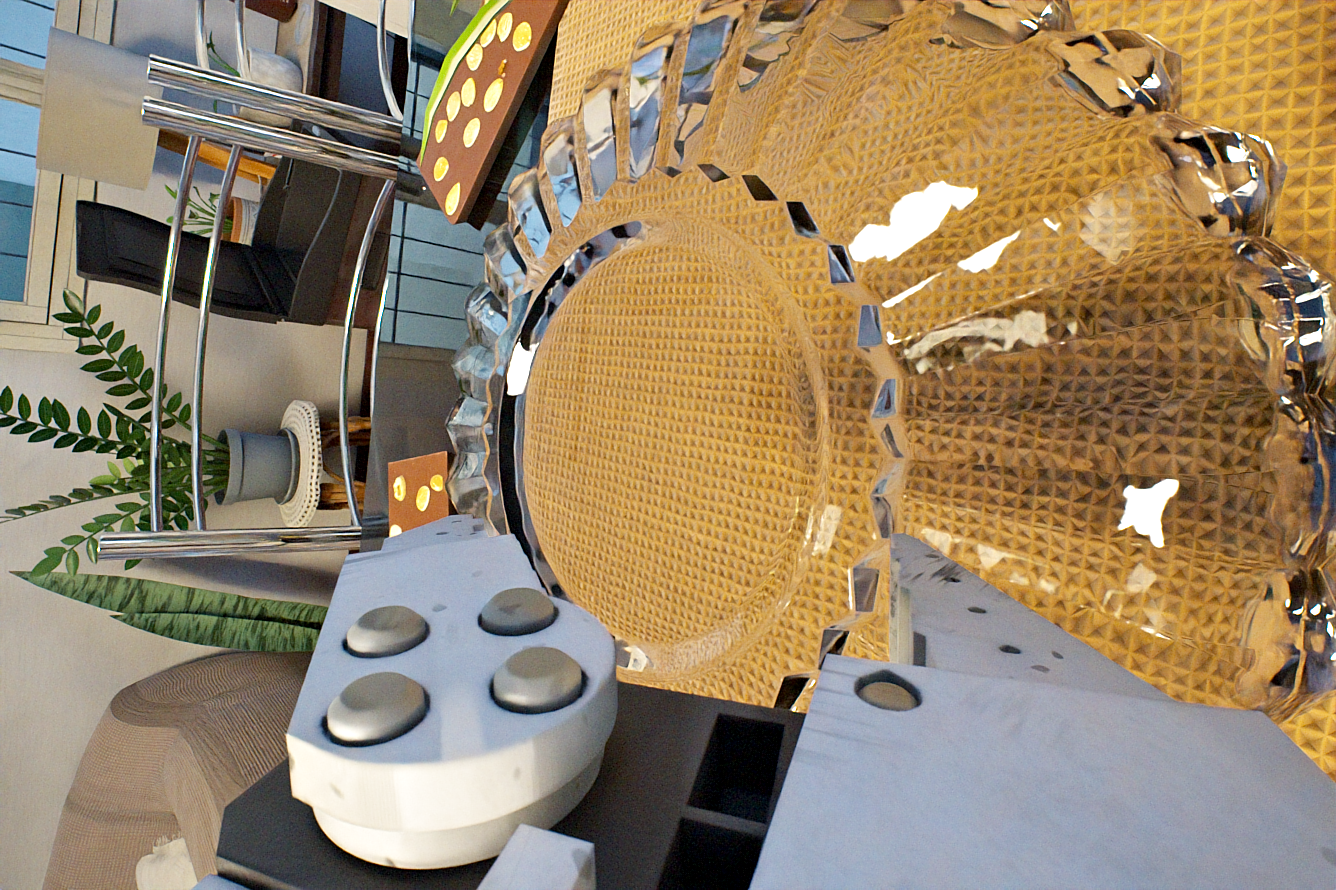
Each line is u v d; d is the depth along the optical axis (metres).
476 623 0.051
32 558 1.619
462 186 0.379
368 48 2.134
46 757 1.646
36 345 1.604
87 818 1.509
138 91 1.419
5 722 1.592
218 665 1.763
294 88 1.585
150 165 1.477
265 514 1.973
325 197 1.428
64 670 1.666
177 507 1.483
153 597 1.590
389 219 1.176
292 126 1.339
